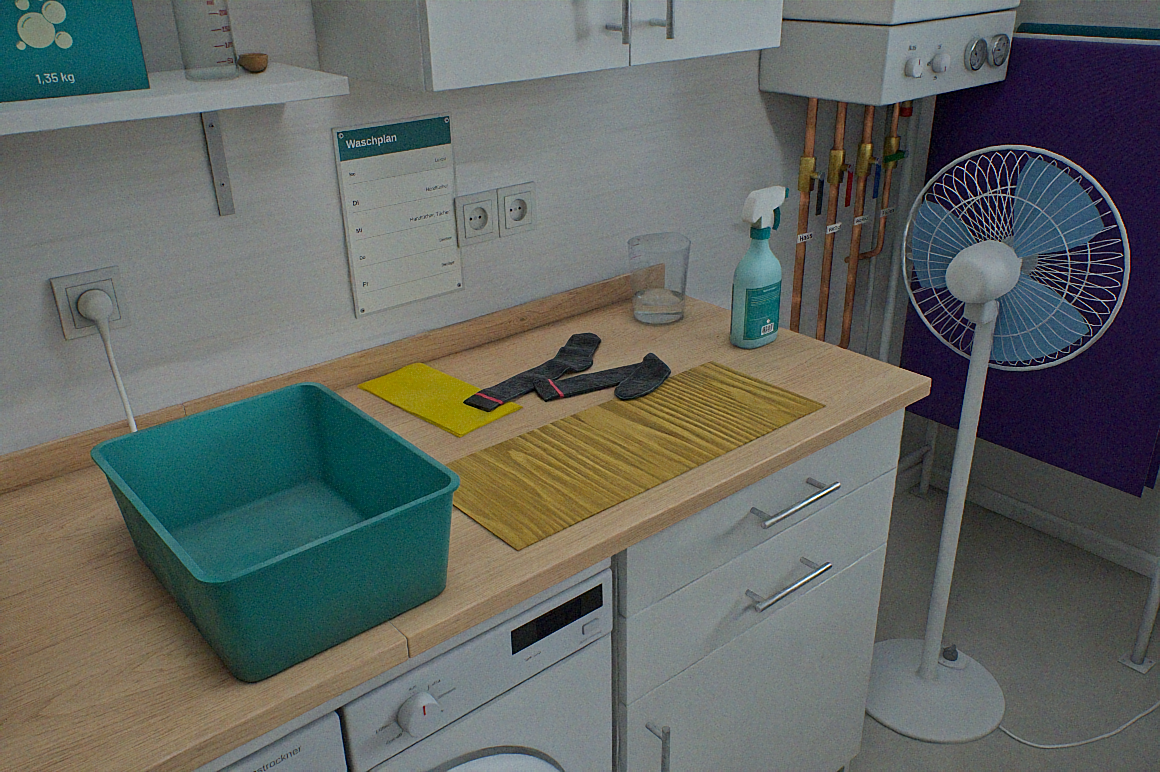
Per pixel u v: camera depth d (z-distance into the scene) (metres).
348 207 1.521
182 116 1.330
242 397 1.485
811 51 1.911
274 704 0.946
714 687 1.515
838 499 1.582
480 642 1.148
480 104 1.621
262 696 0.954
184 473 1.197
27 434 1.333
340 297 1.568
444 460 1.370
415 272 1.637
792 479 1.470
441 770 1.193
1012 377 2.296
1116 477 2.179
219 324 1.454
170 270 1.384
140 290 1.366
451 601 1.082
